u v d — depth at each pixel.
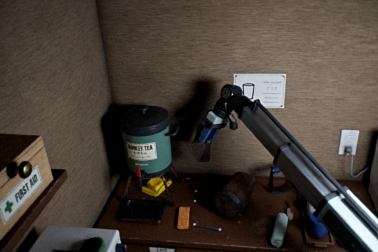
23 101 1.019
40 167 0.791
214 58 1.501
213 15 1.422
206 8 1.414
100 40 1.518
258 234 1.394
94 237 0.991
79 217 1.371
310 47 1.425
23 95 1.018
